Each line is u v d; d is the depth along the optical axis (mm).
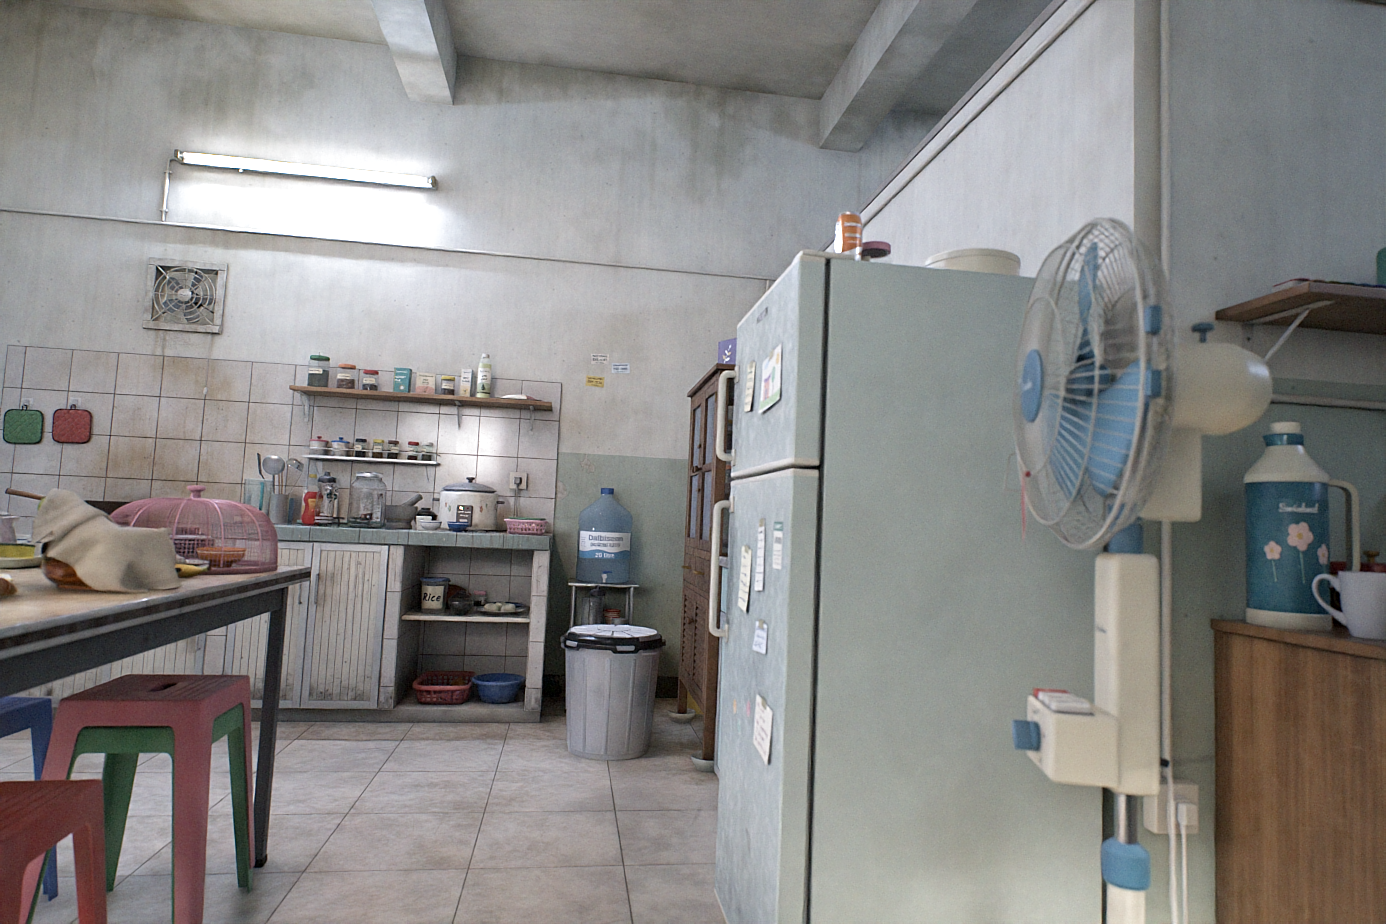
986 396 1477
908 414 1451
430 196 4161
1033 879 1424
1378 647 1179
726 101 4447
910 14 3303
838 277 1449
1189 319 1531
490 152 4226
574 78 4324
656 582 4197
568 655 3147
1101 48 1654
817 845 1369
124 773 1878
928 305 1472
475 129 4222
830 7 3718
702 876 2092
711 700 3002
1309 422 1555
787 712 1378
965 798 1415
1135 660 1013
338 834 2257
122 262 3911
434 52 3730
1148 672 1009
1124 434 943
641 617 4172
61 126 3913
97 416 3837
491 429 4116
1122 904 1007
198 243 3971
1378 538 1560
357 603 3438
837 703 1392
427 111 4190
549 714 3713
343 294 4059
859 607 1411
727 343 3352
